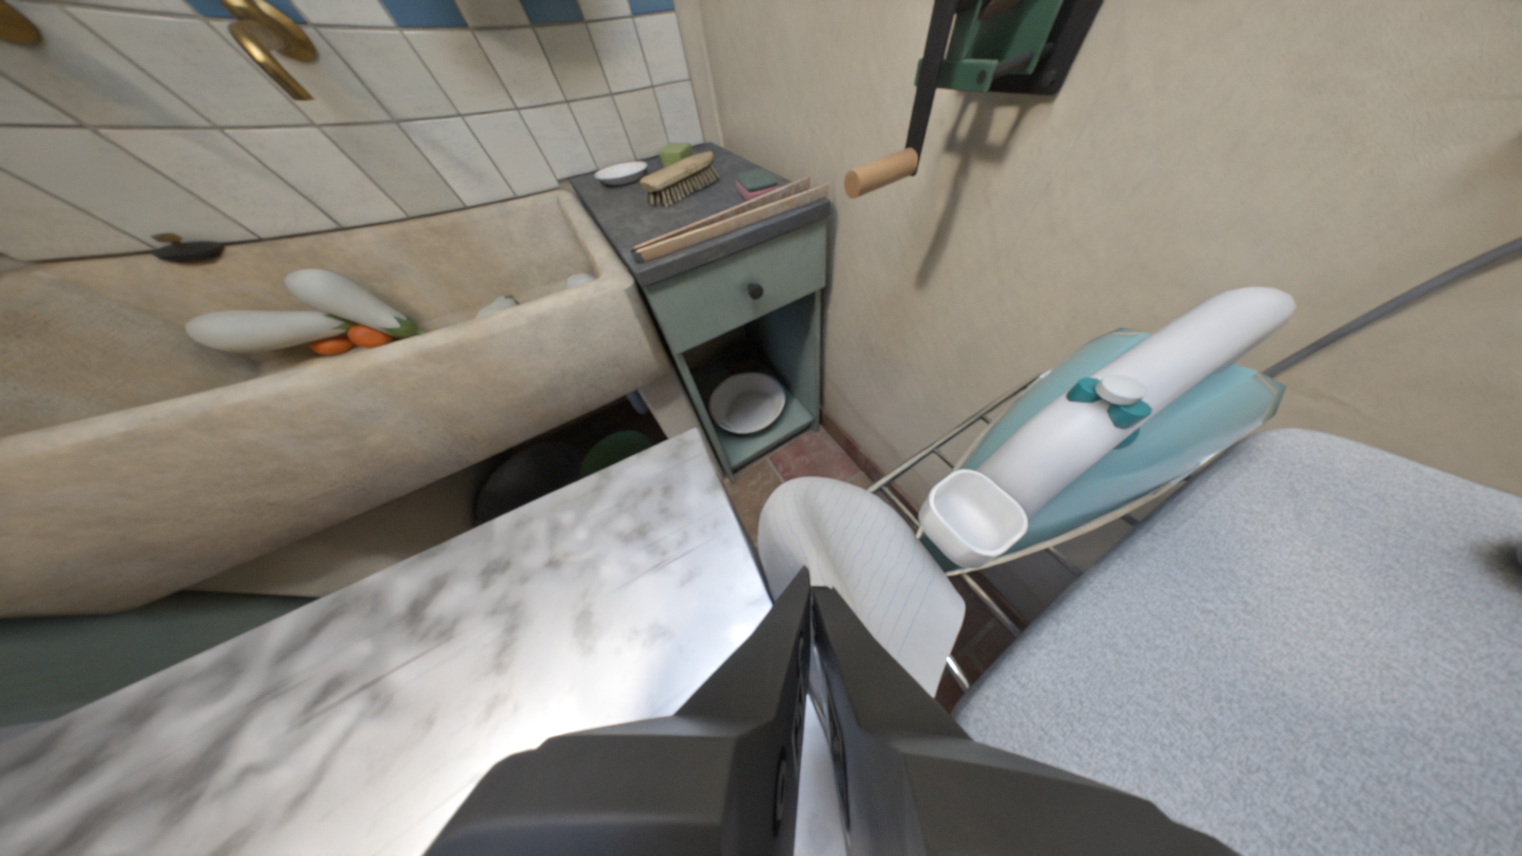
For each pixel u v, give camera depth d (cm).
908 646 18.7
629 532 29.2
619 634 24.7
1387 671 20.9
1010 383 56.7
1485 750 19.5
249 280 73.3
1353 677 20.7
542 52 75.4
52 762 25.3
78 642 54.2
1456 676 20.9
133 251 70.2
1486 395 29.6
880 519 23.5
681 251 59.3
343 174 72.9
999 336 54.4
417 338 50.8
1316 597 22.6
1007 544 17.9
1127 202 36.9
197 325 69.9
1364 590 22.9
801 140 72.7
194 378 70.5
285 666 26.3
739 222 62.2
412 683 24.5
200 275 71.1
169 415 44.5
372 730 23.4
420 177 77.1
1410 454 32.7
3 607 49.4
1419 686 20.6
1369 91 27.4
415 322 82.1
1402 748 19.4
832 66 58.8
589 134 85.7
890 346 78.2
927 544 24.1
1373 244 29.3
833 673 7.2
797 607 8.5
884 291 71.6
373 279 79.7
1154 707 19.8
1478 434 30.6
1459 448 31.3
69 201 65.9
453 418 57.5
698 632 24.3
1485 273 27.6
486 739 22.3
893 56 49.8
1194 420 24.1
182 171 67.2
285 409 47.2
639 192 79.1
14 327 60.4
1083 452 17.7
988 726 19.5
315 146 70.0
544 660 24.3
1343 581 23.1
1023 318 50.1
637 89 85.7
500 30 71.7
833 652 7.0
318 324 76.3
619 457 117.1
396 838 20.7
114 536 48.9
